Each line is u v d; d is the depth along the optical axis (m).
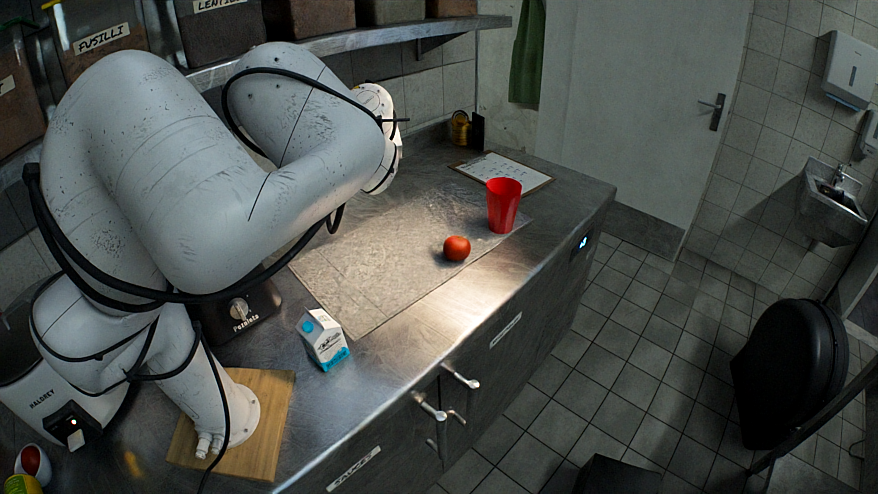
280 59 0.235
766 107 1.447
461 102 1.452
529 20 2.222
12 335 0.356
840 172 1.183
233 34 0.546
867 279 1.038
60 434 0.362
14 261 0.490
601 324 1.769
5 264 0.470
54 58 0.436
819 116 1.213
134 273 0.211
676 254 2.059
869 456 0.385
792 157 1.435
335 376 0.615
